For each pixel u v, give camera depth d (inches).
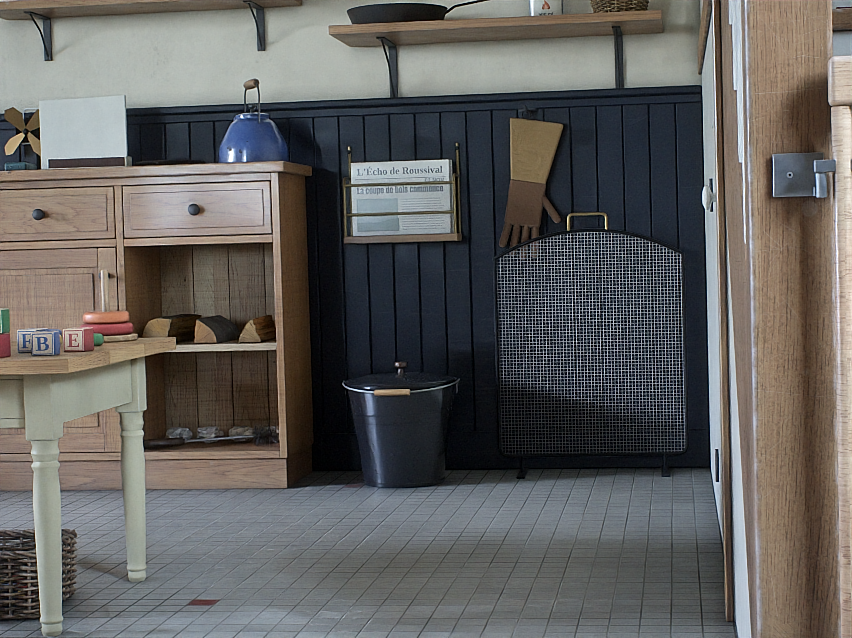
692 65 183.46
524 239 184.18
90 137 185.08
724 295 109.32
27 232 179.55
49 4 184.85
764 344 63.55
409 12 176.72
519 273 186.18
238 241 176.54
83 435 179.81
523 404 186.78
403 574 129.31
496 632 109.22
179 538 148.40
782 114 63.08
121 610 119.24
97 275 179.00
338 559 136.28
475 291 186.94
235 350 177.29
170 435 185.67
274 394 189.77
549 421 186.47
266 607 118.85
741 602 98.86
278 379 176.63
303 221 187.04
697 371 184.02
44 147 187.11
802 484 63.59
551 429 186.56
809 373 63.37
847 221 61.75
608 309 185.03
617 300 184.85
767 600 63.97
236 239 176.56
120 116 183.69
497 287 182.18
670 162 183.40
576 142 184.68
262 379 189.88
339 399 189.58
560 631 108.99
